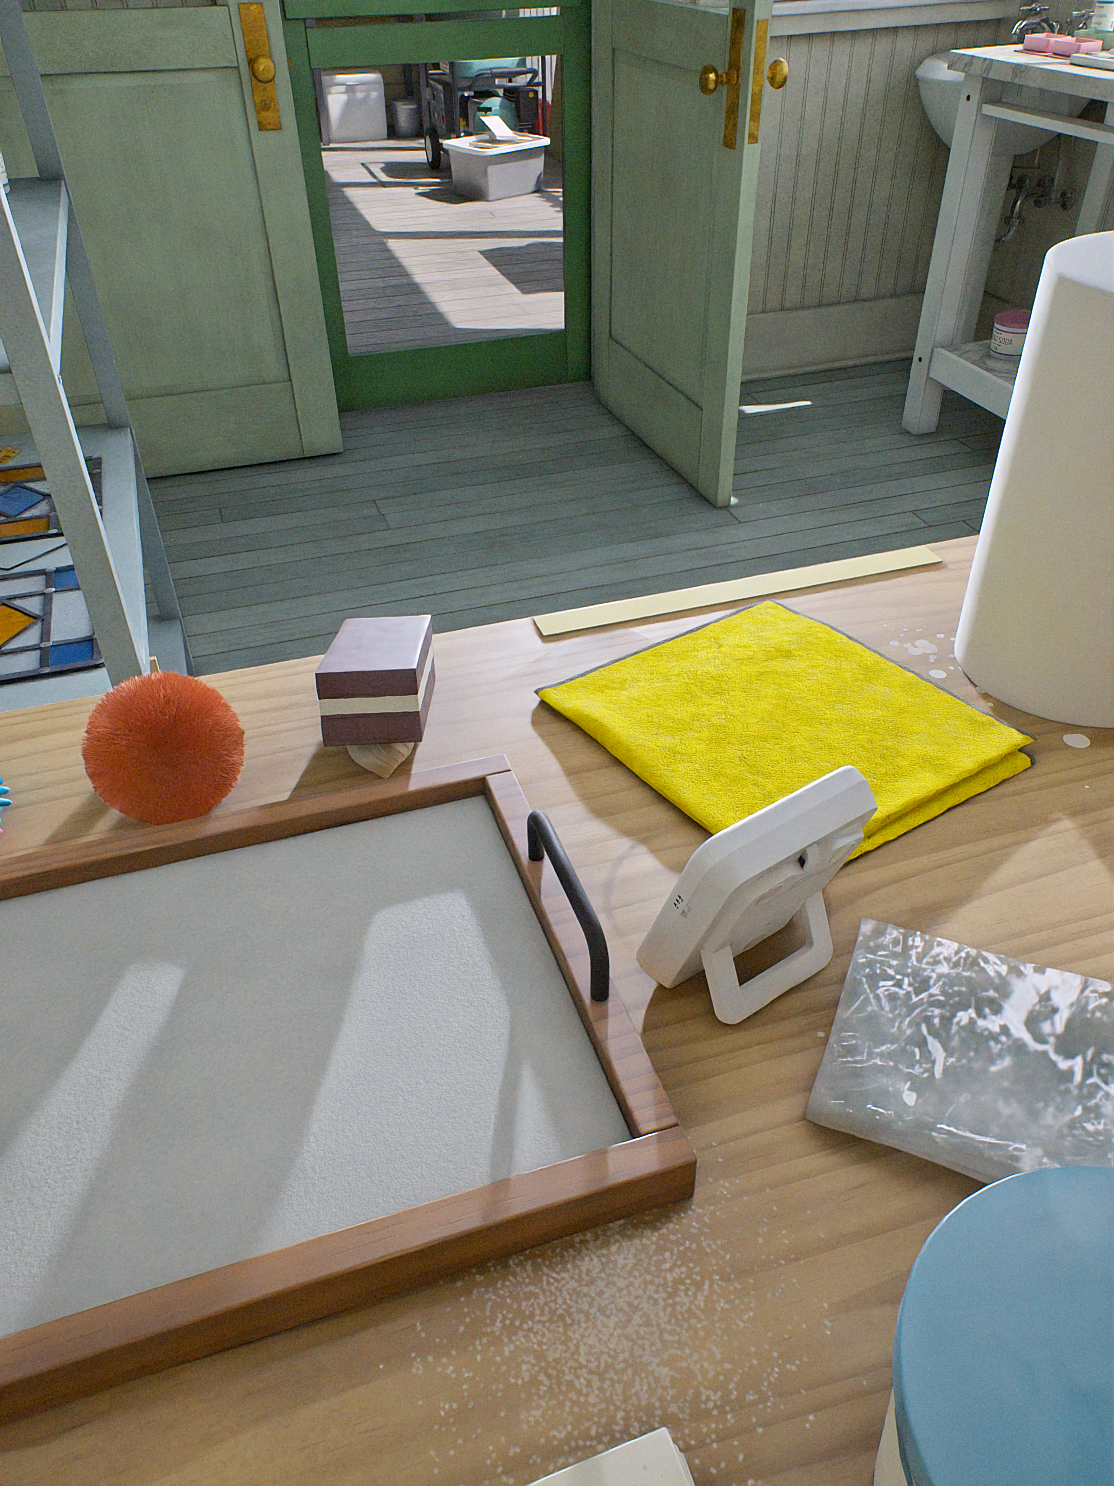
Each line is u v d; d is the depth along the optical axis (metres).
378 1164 0.427
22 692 1.314
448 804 0.593
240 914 0.532
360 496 2.946
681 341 2.821
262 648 2.362
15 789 0.629
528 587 2.549
